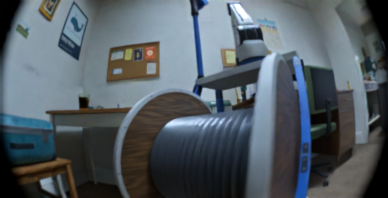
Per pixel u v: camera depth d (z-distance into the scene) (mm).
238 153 293
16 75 504
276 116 181
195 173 346
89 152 1296
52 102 956
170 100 590
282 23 1803
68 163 586
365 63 1832
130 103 1513
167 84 1565
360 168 605
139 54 1598
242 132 319
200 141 381
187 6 1755
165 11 1728
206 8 1762
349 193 438
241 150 296
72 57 1272
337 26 1416
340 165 890
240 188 266
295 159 325
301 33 1803
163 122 549
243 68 634
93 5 1542
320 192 662
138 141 462
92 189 1082
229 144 318
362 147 946
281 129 198
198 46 841
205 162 342
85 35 1490
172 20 1705
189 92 676
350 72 1342
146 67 1577
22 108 570
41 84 807
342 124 938
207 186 312
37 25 651
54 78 989
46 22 757
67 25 1089
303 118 361
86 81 1528
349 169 716
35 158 370
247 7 1808
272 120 167
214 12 1755
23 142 314
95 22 1676
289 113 279
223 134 348
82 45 1452
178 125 493
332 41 1622
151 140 498
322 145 1155
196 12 880
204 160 344
